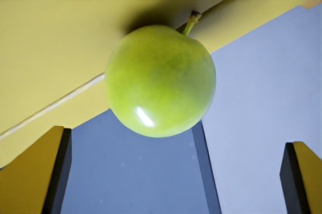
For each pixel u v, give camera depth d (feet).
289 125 5.073
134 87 0.677
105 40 0.758
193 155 6.009
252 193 5.209
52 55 0.769
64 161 0.523
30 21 0.689
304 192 0.501
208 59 0.706
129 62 0.683
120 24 0.729
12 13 0.668
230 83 5.529
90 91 0.886
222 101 5.558
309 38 5.071
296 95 5.072
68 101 0.905
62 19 0.697
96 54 0.787
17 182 0.489
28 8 0.665
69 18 0.698
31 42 0.732
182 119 0.693
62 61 0.788
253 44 5.428
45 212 0.469
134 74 0.677
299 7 5.177
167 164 6.210
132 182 6.490
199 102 0.693
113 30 0.739
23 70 0.792
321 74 4.951
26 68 0.789
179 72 0.675
